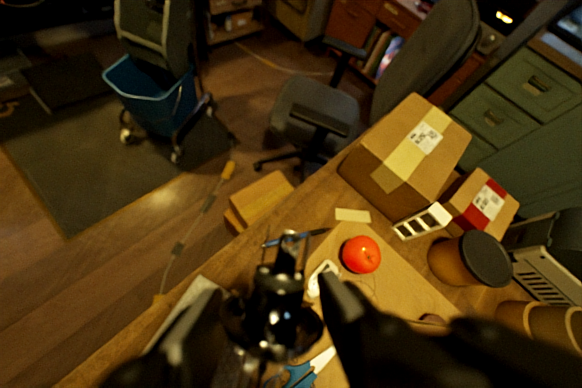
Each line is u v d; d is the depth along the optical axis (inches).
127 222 44.26
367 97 79.72
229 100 64.57
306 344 2.81
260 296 3.08
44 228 40.75
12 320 34.50
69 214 42.64
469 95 56.02
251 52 76.58
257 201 36.65
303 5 68.67
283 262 3.13
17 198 41.92
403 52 35.49
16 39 54.54
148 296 39.66
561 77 44.12
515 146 55.39
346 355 2.28
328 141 40.58
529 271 16.28
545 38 43.80
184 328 2.41
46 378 32.60
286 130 40.00
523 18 46.87
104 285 38.97
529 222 18.12
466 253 13.67
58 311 36.14
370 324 2.01
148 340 11.14
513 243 17.53
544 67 44.91
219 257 13.59
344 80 81.22
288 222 15.60
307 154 39.28
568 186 52.70
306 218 16.04
